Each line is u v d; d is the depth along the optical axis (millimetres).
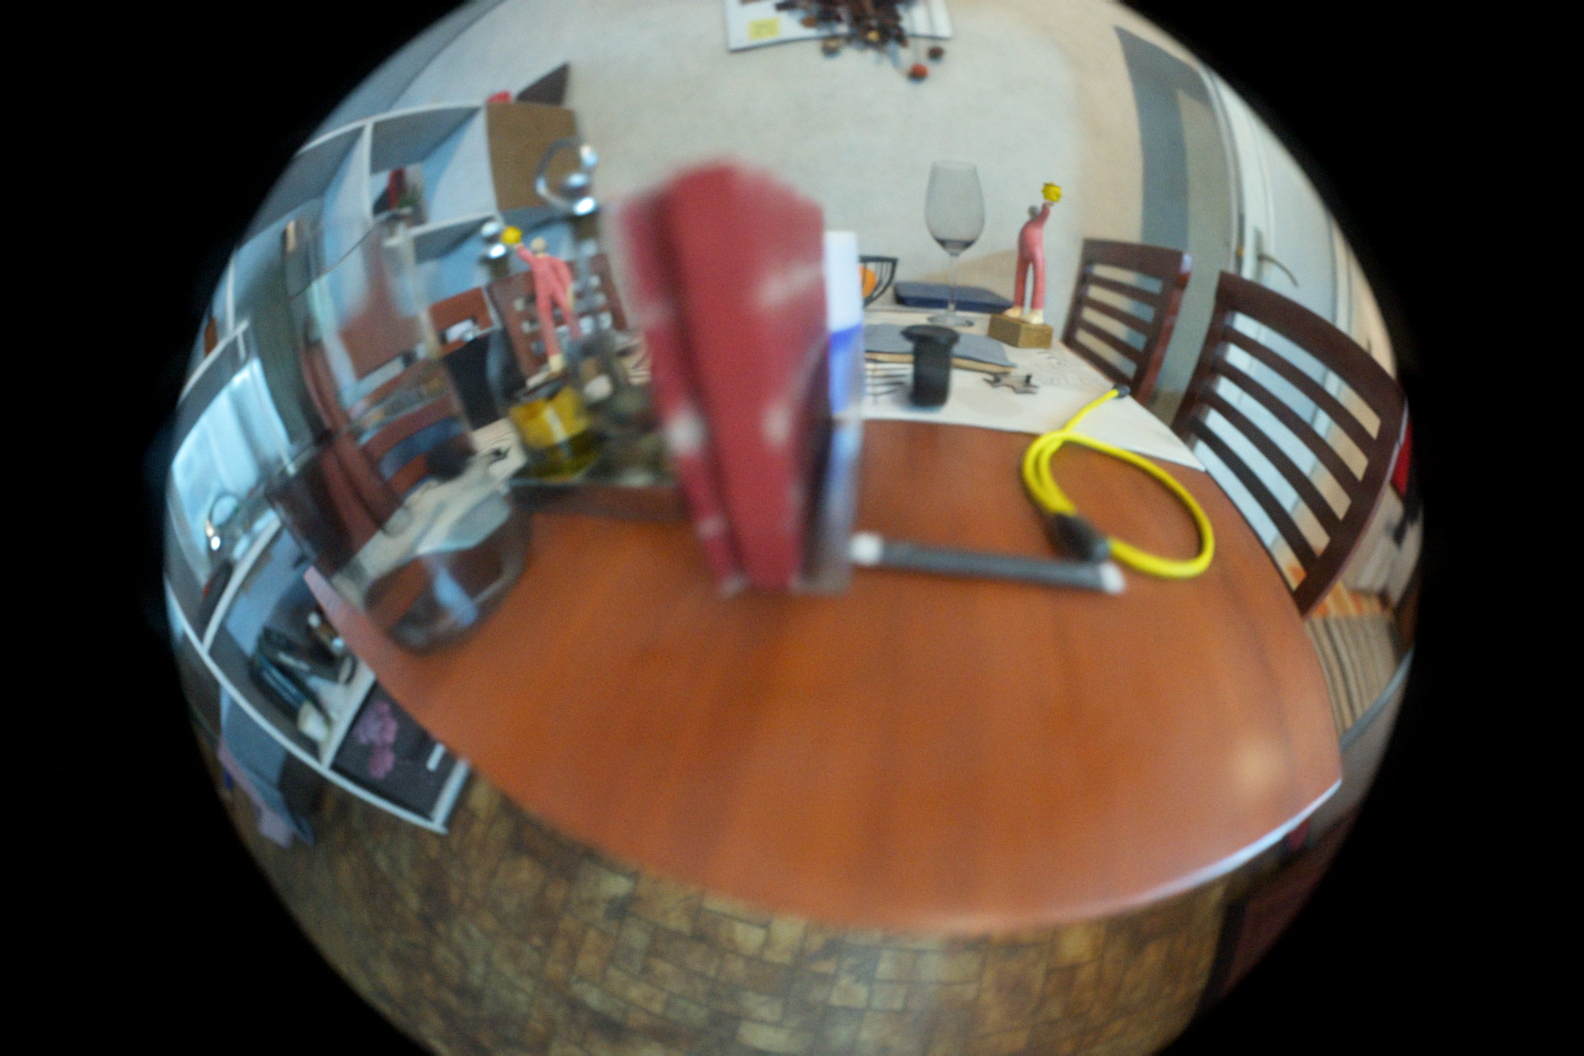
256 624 386
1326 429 345
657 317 73
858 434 147
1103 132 384
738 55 468
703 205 57
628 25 336
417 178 624
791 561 123
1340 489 507
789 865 72
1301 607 156
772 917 496
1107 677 95
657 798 86
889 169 676
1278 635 79
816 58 462
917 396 216
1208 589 109
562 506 184
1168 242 519
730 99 581
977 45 322
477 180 469
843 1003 348
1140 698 87
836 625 125
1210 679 82
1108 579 119
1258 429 234
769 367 81
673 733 100
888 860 71
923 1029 275
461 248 608
